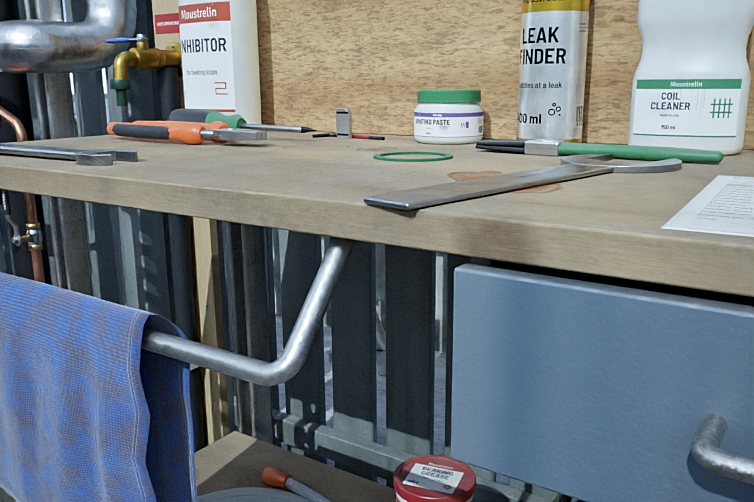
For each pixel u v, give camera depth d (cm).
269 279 138.7
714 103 61.0
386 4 85.5
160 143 79.8
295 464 109.1
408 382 124.1
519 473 37.4
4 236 192.6
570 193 42.8
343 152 68.1
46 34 106.4
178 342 45.6
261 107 99.9
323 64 92.4
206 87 93.5
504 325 36.2
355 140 81.5
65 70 111.4
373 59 88.0
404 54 85.4
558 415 35.5
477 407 38.1
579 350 34.1
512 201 40.2
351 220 40.6
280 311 273.4
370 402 130.0
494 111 80.4
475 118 75.0
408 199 38.3
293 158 63.3
